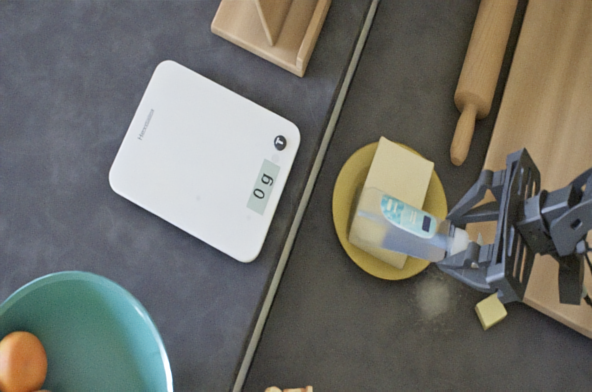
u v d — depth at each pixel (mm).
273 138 1171
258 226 1127
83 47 1234
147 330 1005
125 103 1204
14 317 1014
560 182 1260
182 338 1092
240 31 1233
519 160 1024
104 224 1142
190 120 1177
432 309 1221
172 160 1156
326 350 1196
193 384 1072
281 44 1227
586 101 1309
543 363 1197
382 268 1223
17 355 980
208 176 1149
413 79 1349
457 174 1294
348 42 1248
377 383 1182
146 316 1002
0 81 1212
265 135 1172
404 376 1187
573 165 1271
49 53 1229
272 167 1156
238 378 1136
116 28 1246
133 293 1110
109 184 1161
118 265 1122
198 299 1110
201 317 1102
